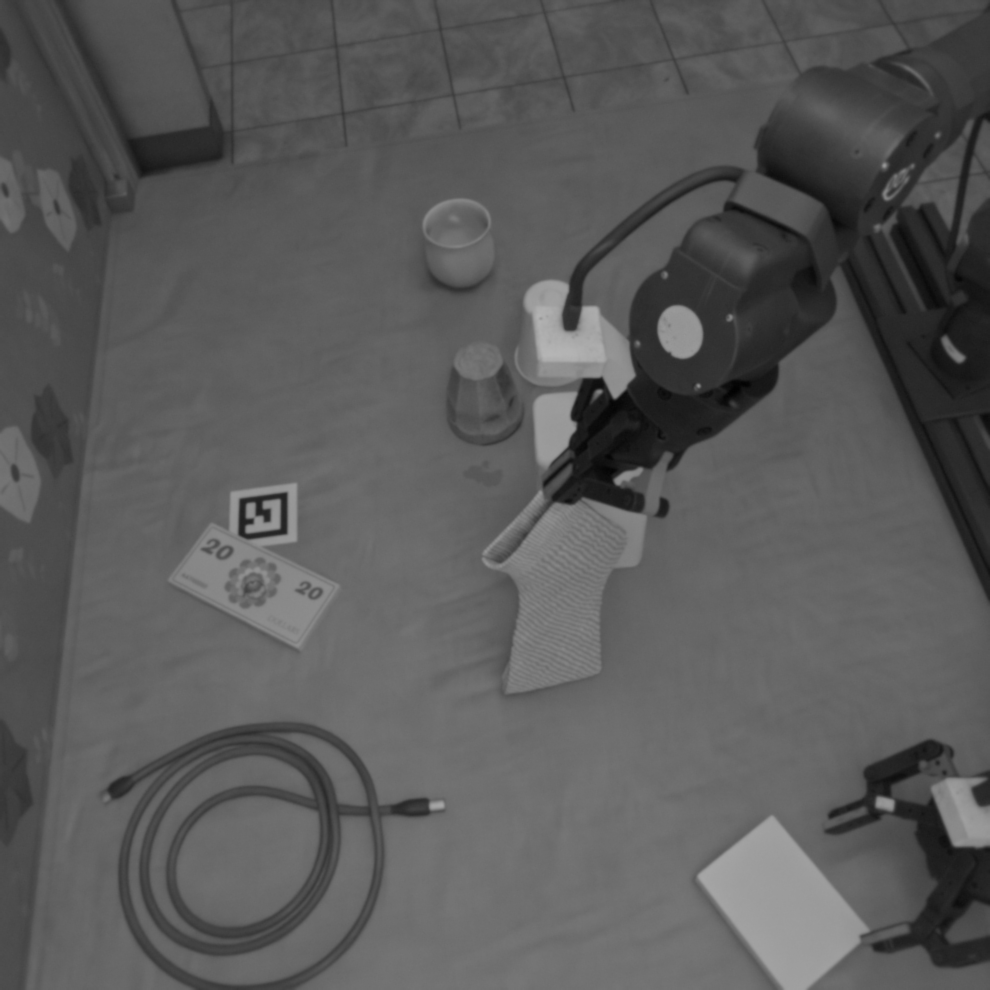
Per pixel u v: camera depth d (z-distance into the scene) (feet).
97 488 3.294
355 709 2.818
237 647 2.948
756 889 2.409
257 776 2.738
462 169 3.984
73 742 2.831
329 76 9.051
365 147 4.102
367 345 3.531
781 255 1.379
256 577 3.025
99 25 7.433
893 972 2.369
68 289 3.439
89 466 3.344
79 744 2.827
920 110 1.355
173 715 2.851
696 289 1.401
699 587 2.934
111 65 7.712
